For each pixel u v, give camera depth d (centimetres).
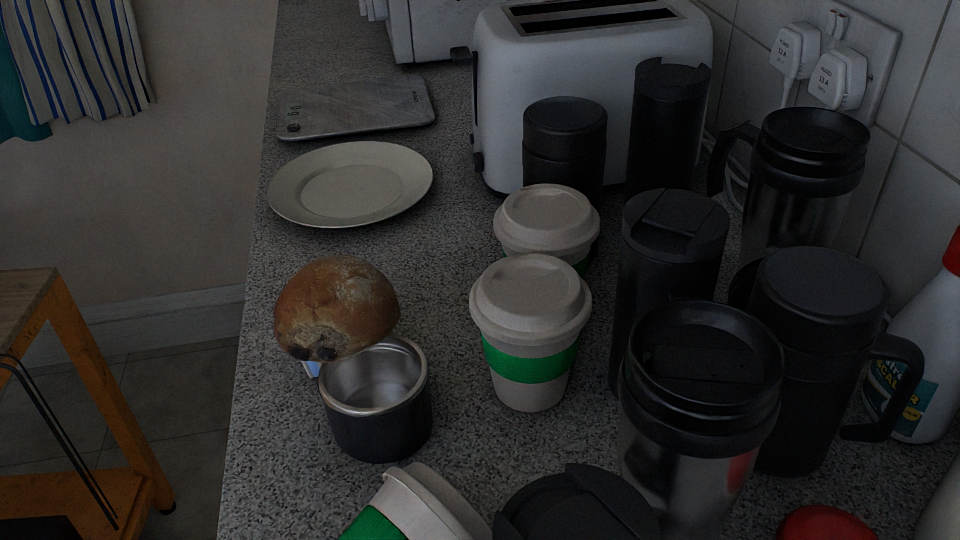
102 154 164.3
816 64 68.1
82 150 162.9
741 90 84.4
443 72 114.9
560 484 33.4
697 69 69.2
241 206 179.3
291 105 102.9
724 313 40.7
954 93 54.0
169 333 196.3
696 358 39.1
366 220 78.6
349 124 97.2
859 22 62.0
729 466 38.0
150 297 190.0
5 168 162.0
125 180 169.2
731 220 78.4
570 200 62.3
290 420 58.3
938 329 48.4
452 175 88.7
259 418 58.6
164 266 185.6
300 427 57.6
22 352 107.3
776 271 45.9
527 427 56.7
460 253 75.6
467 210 82.2
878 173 63.5
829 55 62.9
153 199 173.6
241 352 64.9
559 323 50.9
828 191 55.7
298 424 57.9
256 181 175.9
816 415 47.3
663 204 50.6
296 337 52.4
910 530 48.3
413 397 51.5
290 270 74.5
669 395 35.8
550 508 32.5
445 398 59.5
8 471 167.1
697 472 38.2
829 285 44.5
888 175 62.3
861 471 52.2
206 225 180.7
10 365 99.6
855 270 45.6
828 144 57.4
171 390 185.6
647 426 37.7
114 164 166.3
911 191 59.9
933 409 51.1
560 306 50.9
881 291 44.0
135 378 189.6
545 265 55.5
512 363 53.4
